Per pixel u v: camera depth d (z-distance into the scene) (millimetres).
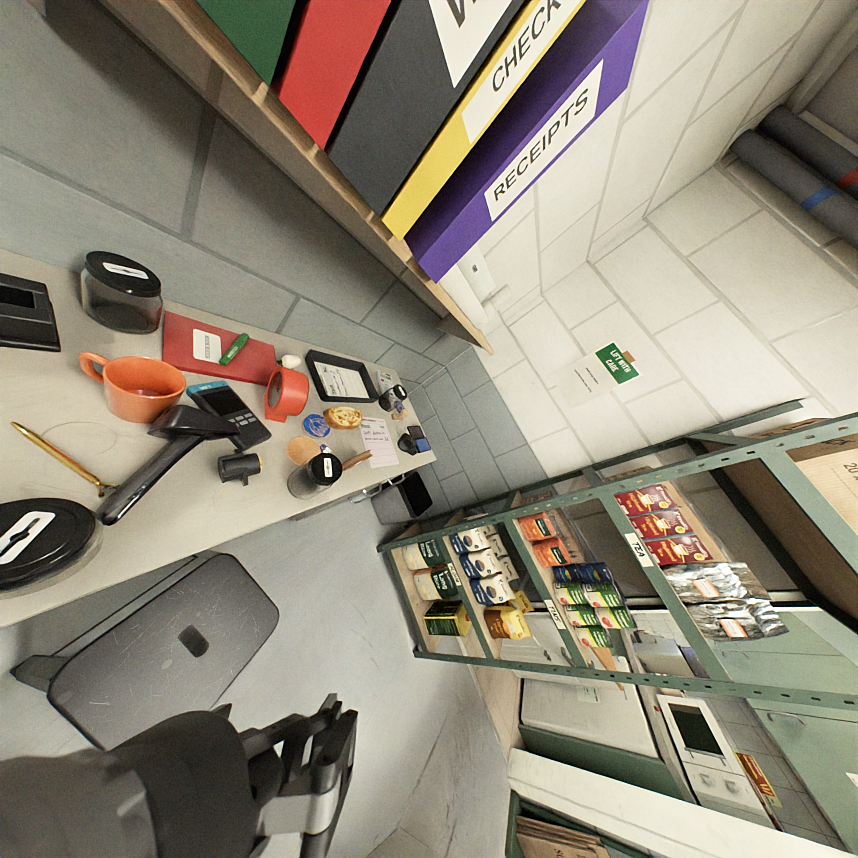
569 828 1123
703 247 834
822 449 549
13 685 499
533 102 256
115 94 273
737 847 865
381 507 1459
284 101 174
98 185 325
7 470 259
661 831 959
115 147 304
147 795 64
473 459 1372
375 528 1446
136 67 265
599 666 1426
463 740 1224
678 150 693
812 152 671
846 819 964
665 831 956
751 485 716
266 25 146
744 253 781
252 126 334
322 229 490
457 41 182
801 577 730
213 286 501
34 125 270
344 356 894
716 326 822
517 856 1119
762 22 484
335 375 784
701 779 1144
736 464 725
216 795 76
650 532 727
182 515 348
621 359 971
